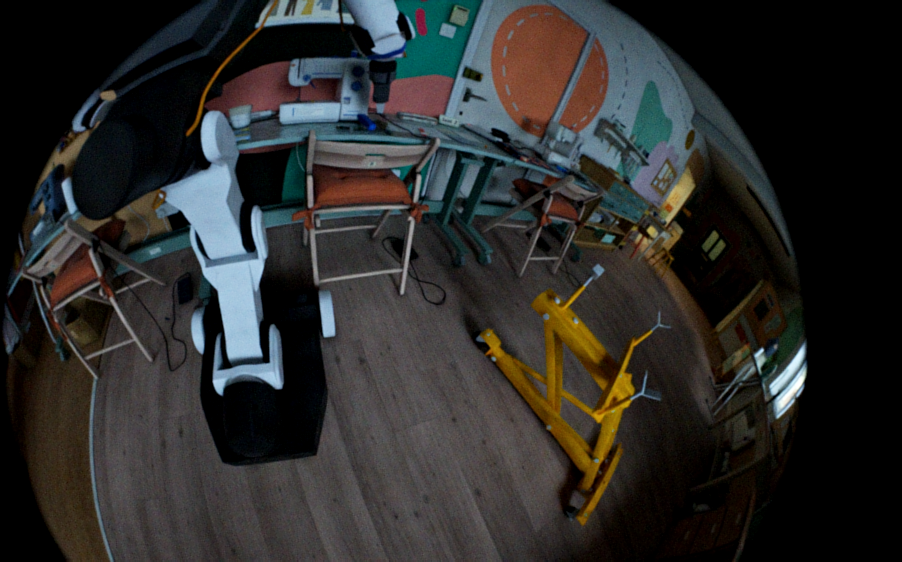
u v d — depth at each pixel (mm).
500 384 1159
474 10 504
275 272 1244
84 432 527
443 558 720
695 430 1324
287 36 496
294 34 499
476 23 589
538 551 761
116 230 561
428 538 755
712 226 3228
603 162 1743
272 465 785
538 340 1369
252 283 629
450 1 449
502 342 1299
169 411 762
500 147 1035
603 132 1321
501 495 882
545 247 1984
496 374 1184
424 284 1403
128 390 730
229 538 599
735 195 1494
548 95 1087
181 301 1005
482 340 1195
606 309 1771
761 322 1302
